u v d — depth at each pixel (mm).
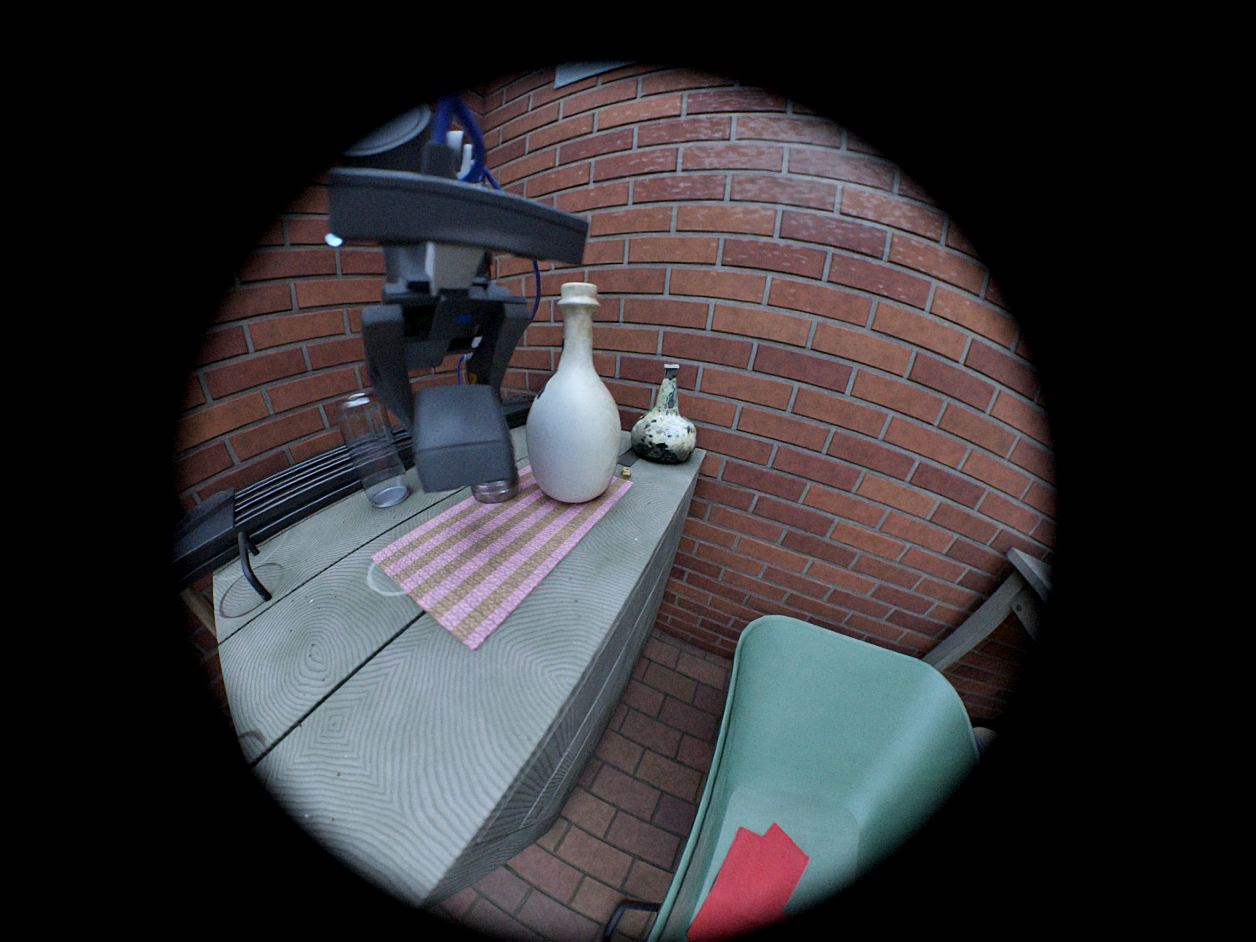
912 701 379
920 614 540
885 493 482
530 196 487
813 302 394
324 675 142
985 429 310
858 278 331
